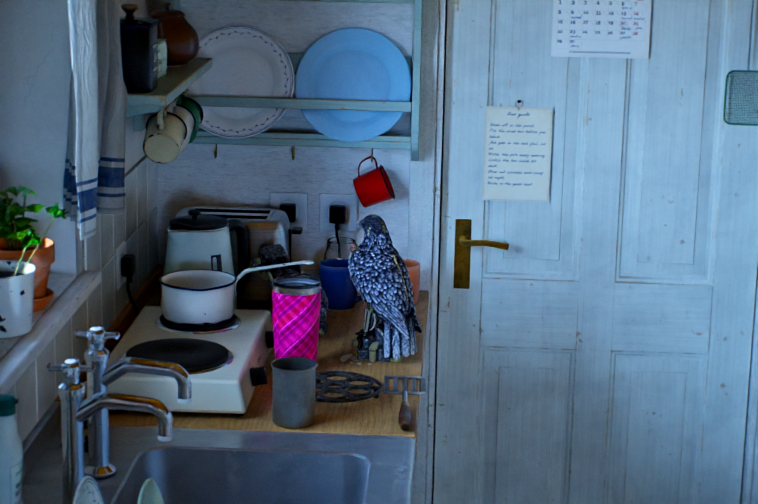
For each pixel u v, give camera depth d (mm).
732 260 3754
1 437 2267
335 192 3728
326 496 2756
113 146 2970
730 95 3659
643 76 3677
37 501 2513
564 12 3641
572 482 3893
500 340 3823
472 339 3826
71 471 2434
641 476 3884
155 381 2873
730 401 3829
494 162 3724
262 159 3719
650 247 3759
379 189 3625
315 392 2970
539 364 3838
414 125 3599
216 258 3361
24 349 2564
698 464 3874
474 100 3701
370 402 2990
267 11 3645
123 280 3368
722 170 3709
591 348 3817
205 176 3734
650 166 3718
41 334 2644
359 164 3648
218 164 3727
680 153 3708
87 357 2573
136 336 3111
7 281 2588
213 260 3358
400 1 3540
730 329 3791
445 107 3707
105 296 3219
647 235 3753
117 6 2929
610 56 3657
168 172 3737
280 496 2760
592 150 3713
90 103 2793
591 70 3673
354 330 3434
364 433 2832
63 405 2416
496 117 3701
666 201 3734
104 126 2967
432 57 3637
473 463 3894
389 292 3174
